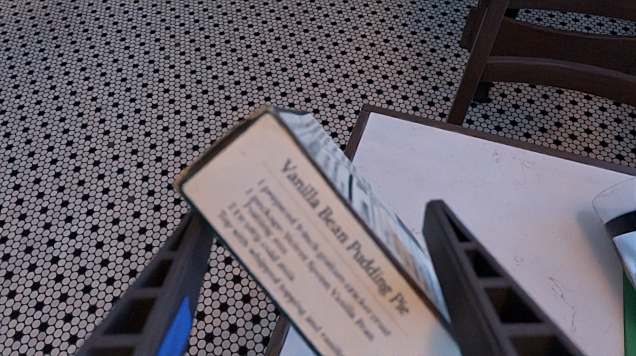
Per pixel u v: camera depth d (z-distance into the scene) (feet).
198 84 5.058
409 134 1.416
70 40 5.591
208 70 5.191
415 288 0.334
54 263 3.816
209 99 4.913
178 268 0.317
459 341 0.307
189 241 0.346
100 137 4.635
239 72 5.155
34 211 4.129
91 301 3.611
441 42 5.362
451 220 0.361
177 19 5.781
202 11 5.867
